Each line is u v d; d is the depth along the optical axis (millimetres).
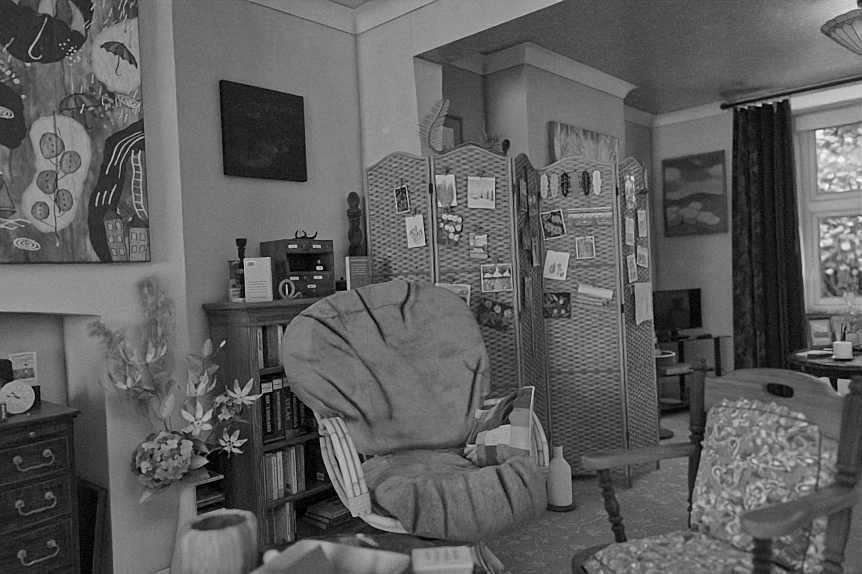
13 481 1956
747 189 5488
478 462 2422
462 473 2079
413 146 3243
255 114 2988
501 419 2368
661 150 6061
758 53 4389
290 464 2781
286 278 2814
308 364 2529
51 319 2443
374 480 2268
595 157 4618
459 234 3151
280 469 2732
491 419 2424
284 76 3147
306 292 2884
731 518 1648
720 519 1674
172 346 2315
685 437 4570
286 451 2797
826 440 1533
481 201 3172
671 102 5575
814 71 4868
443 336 2800
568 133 4360
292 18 3190
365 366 2635
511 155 4161
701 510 1729
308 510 3043
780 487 1566
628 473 3560
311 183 3246
